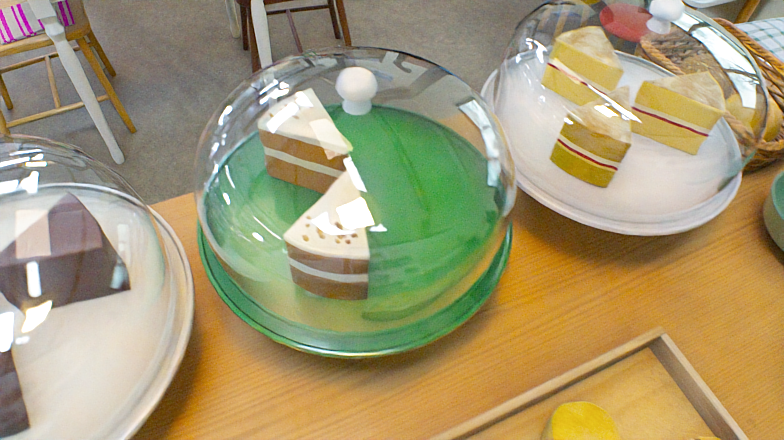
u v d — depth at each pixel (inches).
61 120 79.59
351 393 21.01
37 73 85.85
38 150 75.78
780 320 23.81
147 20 95.69
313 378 21.29
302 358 21.77
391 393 21.08
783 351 22.88
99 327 18.15
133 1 99.20
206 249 20.26
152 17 96.30
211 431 19.86
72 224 17.11
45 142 76.77
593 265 25.15
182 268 19.72
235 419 20.18
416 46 94.39
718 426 20.01
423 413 20.67
